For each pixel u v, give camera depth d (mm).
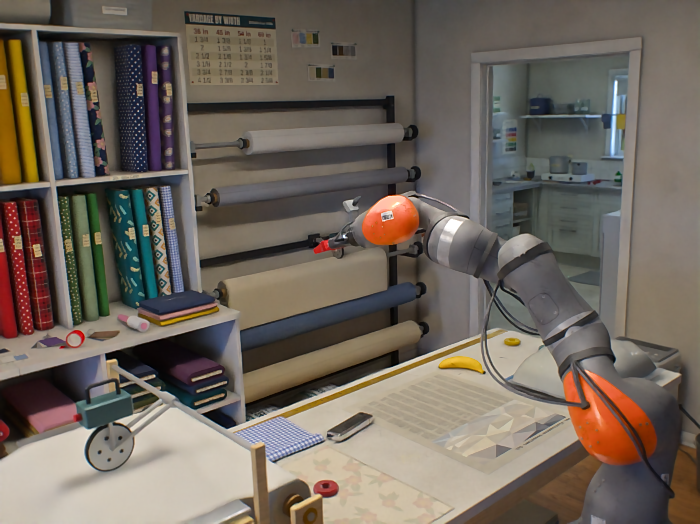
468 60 4340
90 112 3009
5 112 2761
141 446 1483
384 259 4309
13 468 1434
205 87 3650
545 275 1583
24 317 2927
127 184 3399
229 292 3578
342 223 4433
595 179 7860
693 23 3340
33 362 2625
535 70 8302
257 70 3847
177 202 3423
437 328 4924
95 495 1298
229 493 1292
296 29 3982
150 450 1463
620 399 1431
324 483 1691
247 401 3704
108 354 3188
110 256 3393
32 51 2775
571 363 1512
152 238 3293
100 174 3075
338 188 4029
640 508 1467
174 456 1436
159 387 3005
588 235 7514
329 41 4156
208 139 3706
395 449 1881
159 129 3228
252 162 3913
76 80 2924
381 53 4451
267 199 3715
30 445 1501
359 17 4286
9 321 2896
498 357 2534
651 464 1489
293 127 4069
